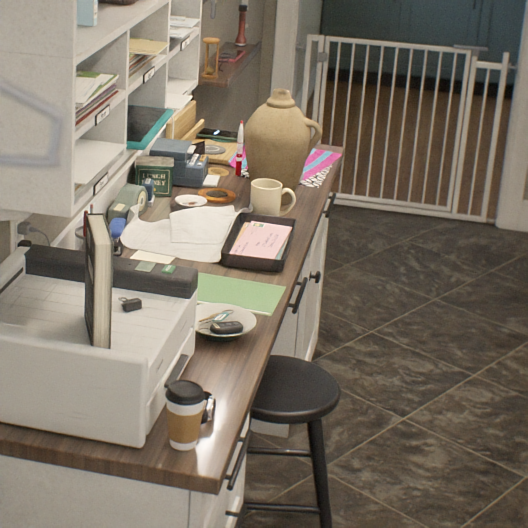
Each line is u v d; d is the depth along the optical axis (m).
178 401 1.872
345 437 3.396
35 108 0.696
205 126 4.081
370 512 3.051
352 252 4.739
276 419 2.645
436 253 4.766
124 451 1.905
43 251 2.213
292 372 2.831
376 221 5.087
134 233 2.805
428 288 4.430
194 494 1.868
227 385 2.126
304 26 6.510
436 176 5.709
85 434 1.924
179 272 2.146
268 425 3.383
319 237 3.392
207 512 1.992
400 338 4.019
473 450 3.357
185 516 1.884
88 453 1.895
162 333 1.989
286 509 2.739
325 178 3.261
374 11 7.174
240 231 2.802
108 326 1.905
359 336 4.021
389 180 5.622
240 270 2.626
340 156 3.461
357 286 4.420
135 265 2.168
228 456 1.909
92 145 1.972
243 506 2.222
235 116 4.658
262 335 2.324
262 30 5.067
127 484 1.893
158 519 1.899
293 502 3.079
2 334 1.918
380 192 5.200
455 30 7.085
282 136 2.936
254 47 4.116
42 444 1.915
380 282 4.465
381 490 3.148
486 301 4.339
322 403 2.691
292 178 2.999
